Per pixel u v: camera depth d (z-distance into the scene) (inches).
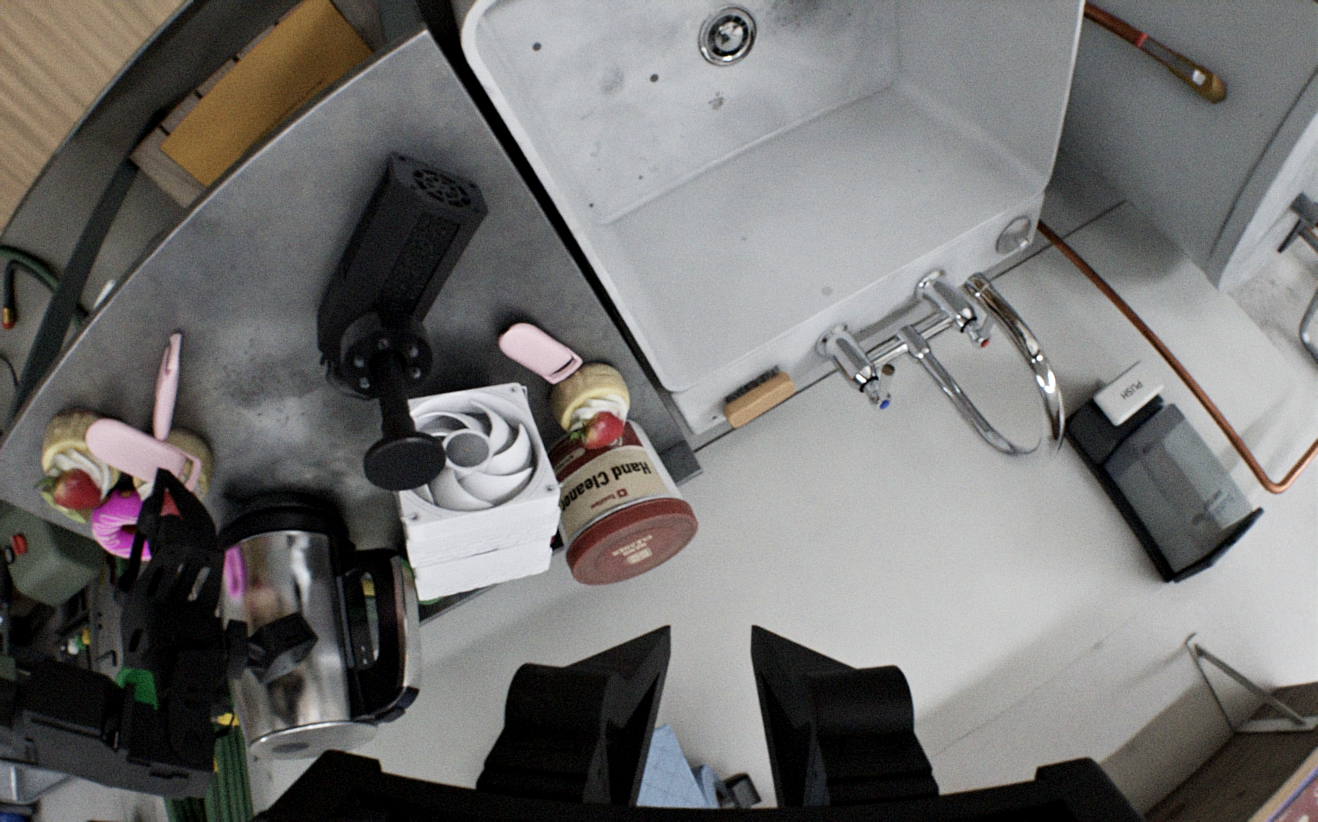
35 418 12.52
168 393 13.61
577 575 25.08
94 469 13.40
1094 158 25.84
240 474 19.23
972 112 27.52
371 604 28.60
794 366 29.81
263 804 32.42
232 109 26.77
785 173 30.83
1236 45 14.17
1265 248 20.18
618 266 30.77
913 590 27.45
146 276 12.00
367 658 19.63
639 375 25.20
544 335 20.25
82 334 11.91
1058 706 22.82
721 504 32.47
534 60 23.42
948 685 24.98
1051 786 3.01
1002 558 26.61
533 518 18.24
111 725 8.91
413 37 11.18
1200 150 17.98
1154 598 23.06
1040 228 31.00
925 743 24.16
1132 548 24.35
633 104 27.35
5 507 33.37
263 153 11.52
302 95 28.55
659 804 21.71
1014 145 26.17
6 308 31.18
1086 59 21.41
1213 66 15.49
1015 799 2.98
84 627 34.88
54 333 17.47
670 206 32.03
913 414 31.24
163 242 11.66
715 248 30.03
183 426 16.28
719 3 24.19
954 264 28.35
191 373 15.03
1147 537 23.87
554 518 18.81
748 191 30.98
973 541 27.45
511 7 20.92
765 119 31.07
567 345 21.94
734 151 32.16
